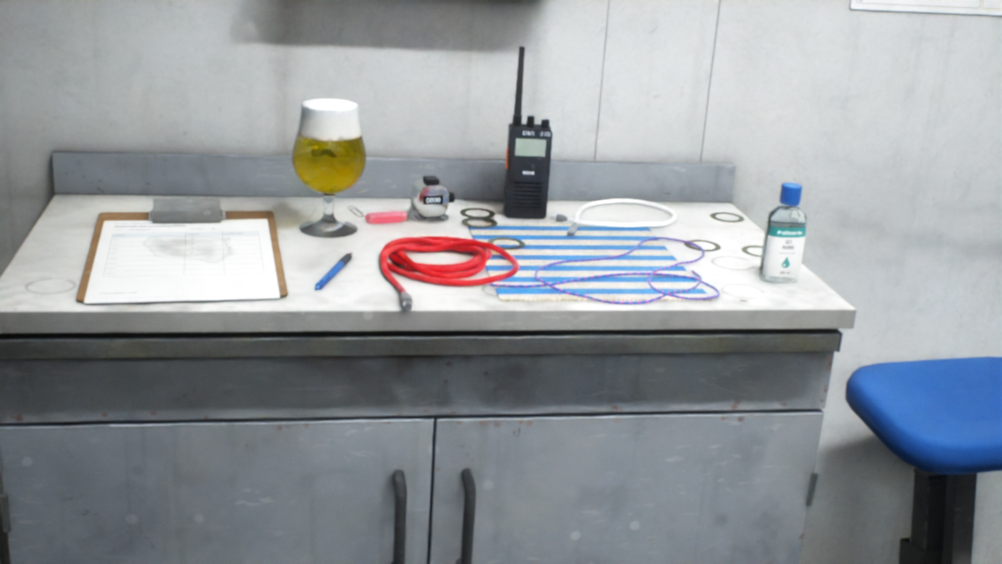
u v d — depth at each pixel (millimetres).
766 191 1865
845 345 1984
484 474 1465
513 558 1514
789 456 1527
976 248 1959
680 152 1820
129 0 1619
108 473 1386
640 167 1802
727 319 1410
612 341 1396
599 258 1536
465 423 1437
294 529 1450
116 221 1570
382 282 1423
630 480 1502
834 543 2121
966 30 1825
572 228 1633
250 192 1721
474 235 1606
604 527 1520
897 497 2108
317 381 1388
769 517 1555
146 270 1404
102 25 1624
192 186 1705
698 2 1744
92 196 1680
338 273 1444
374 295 1381
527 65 1736
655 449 1492
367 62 1698
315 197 1741
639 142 1804
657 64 1766
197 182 1704
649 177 1810
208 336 1321
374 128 1732
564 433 1463
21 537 1397
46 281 1361
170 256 1455
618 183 1805
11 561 1405
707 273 1525
